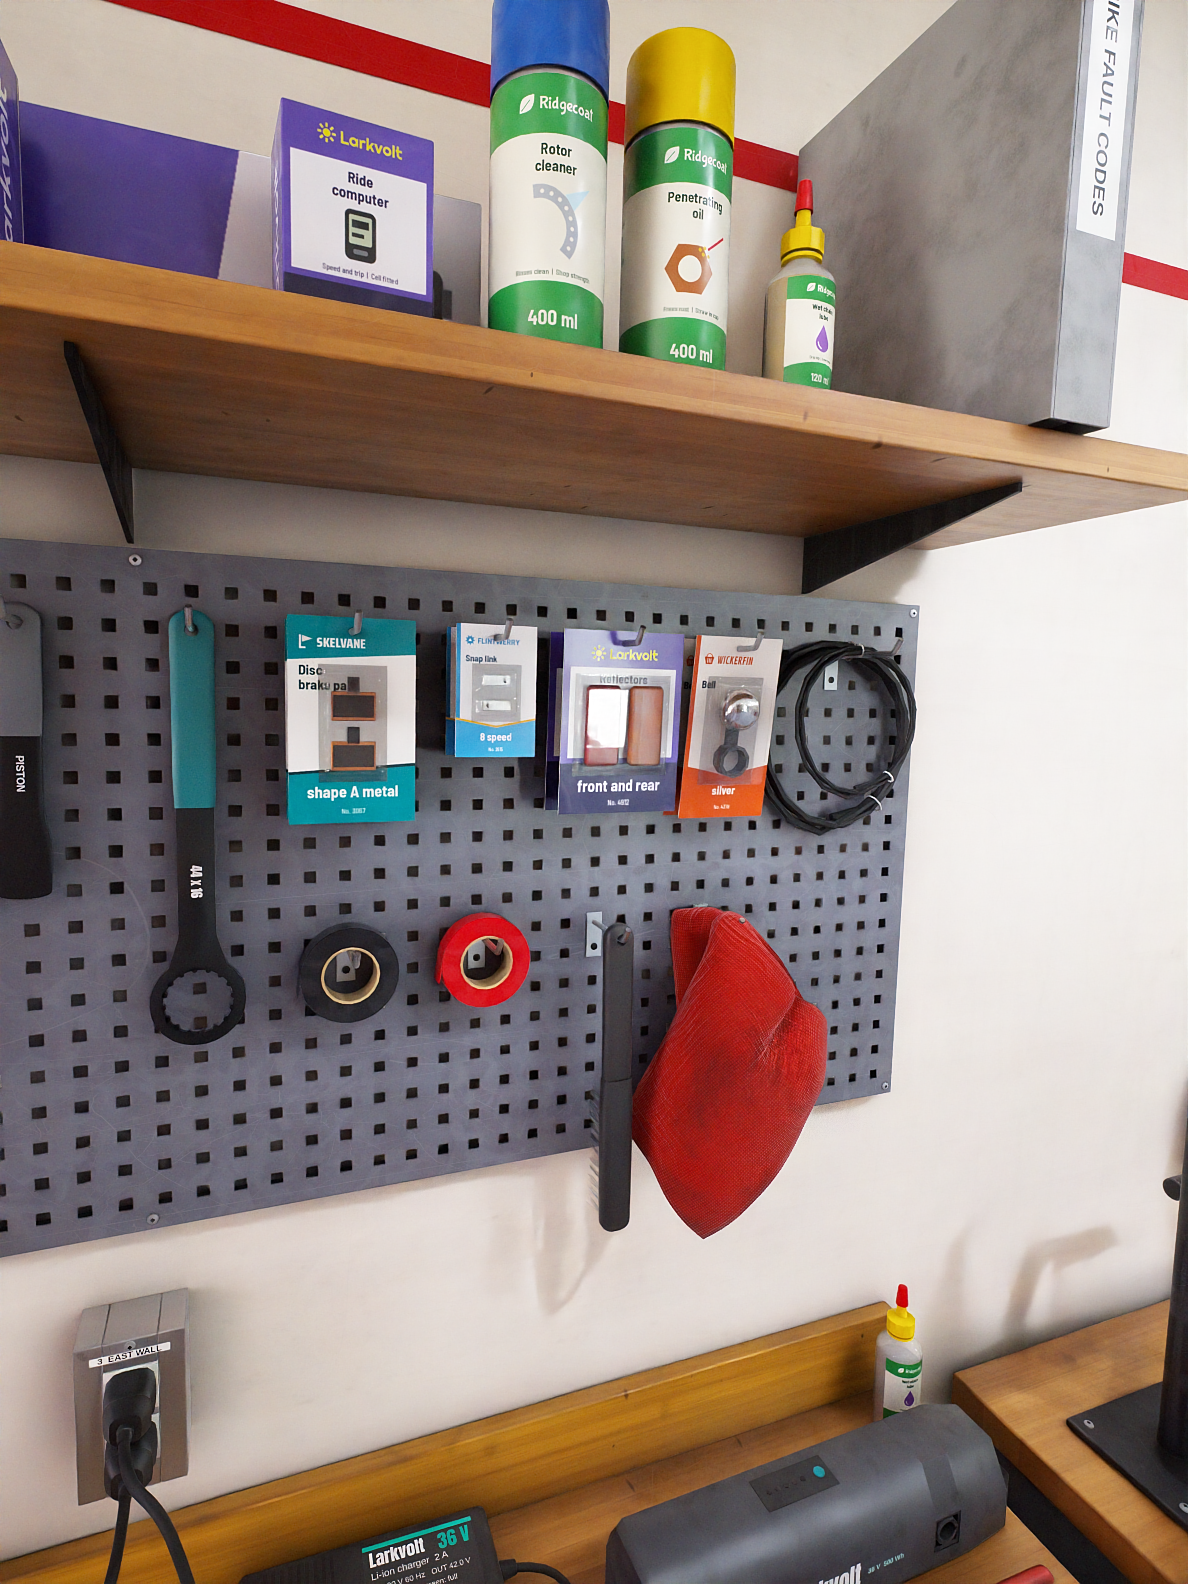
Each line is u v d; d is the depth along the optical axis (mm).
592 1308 783
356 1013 625
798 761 782
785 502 641
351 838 643
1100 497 606
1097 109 503
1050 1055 968
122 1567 635
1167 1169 1063
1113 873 976
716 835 758
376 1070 688
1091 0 494
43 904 574
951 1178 931
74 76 552
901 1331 827
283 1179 650
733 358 740
